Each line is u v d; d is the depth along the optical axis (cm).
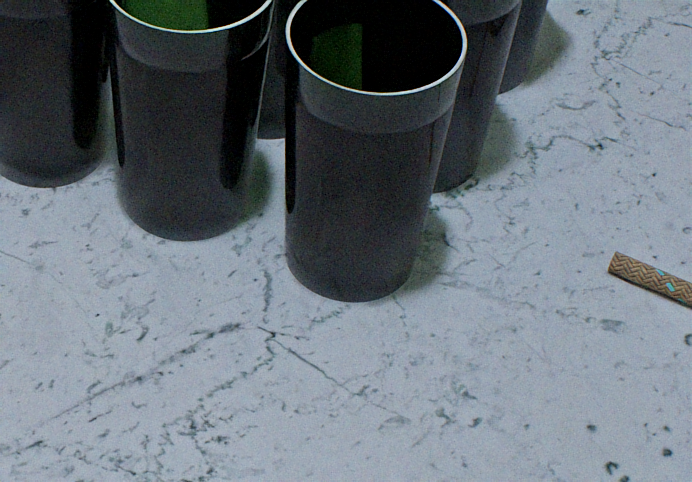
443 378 75.0
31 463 72.4
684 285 76.9
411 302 77.9
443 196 82.4
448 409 73.8
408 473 71.6
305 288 78.7
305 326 77.1
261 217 81.7
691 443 72.2
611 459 71.8
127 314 77.8
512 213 81.6
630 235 80.5
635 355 75.5
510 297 78.0
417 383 74.8
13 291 78.9
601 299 77.8
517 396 74.2
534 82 87.9
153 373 75.5
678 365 75.1
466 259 79.6
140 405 74.4
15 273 79.7
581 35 90.4
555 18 91.3
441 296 78.1
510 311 77.4
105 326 77.4
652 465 71.5
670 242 80.1
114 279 79.3
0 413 74.2
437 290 78.4
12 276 79.6
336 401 74.3
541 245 80.1
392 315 77.5
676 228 80.7
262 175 83.6
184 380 75.2
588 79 88.0
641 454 71.9
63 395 74.8
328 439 72.9
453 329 76.8
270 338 76.7
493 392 74.4
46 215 82.1
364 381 75.0
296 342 76.5
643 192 82.4
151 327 77.3
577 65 88.7
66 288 79.0
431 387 74.6
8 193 83.2
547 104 86.7
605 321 76.9
